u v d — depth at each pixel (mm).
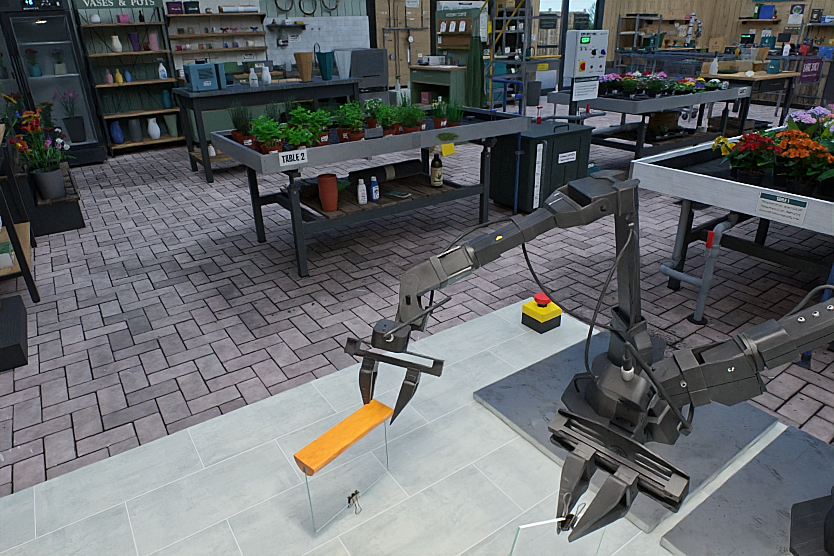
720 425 939
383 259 3552
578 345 1191
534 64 6551
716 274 3213
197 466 904
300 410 1035
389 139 3225
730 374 579
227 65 7402
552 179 4231
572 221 780
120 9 6646
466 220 4225
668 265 2828
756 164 2581
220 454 930
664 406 572
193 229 4202
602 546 744
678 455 877
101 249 3862
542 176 4161
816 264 2530
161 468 901
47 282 3355
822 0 11777
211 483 869
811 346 551
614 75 5184
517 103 10589
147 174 5954
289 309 2946
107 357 2543
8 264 3077
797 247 3567
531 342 1237
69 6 6338
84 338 2718
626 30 12087
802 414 2044
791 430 920
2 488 1797
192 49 7255
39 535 778
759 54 6180
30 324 2858
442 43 7125
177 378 2376
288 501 833
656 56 8628
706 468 849
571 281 3176
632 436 547
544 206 825
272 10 7687
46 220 4148
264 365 2456
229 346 2613
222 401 2221
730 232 3851
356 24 8456
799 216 2237
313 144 3460
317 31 8145
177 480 876
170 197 5067
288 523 795
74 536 777
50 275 3455
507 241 799
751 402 2120
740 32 13373
